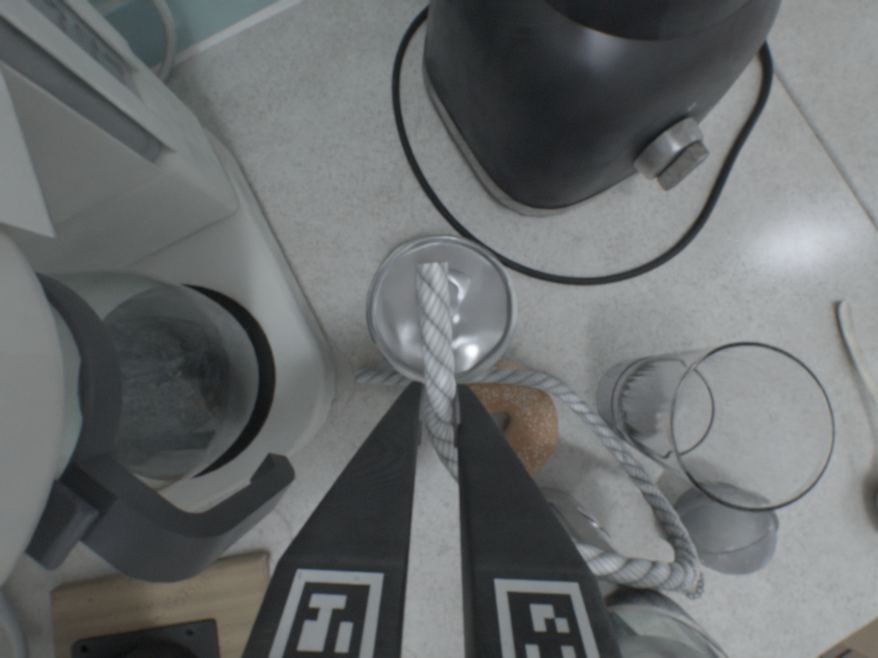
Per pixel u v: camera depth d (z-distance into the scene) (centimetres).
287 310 23.7
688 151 19.7
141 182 17.6
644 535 26.4
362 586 7.1
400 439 11.0
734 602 26.2
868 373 26.7
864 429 27.2
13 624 24.8
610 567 14.4
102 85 13.7
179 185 19.2
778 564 26.4
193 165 19.2
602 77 16.2
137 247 22.1
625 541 26.4
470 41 19.0
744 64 18.7
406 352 16.3
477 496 9.3
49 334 8.9
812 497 26.8
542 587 7.4
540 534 8.4
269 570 26.0
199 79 28.5
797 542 26.5
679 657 11.3
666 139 19.9
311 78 28.6
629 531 26.5
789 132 28.7
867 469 27.0
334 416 26.8
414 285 16.4
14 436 7.8
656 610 13.8
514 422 25.1
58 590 24.6
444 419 13.4
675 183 21.6
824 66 29.2
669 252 27.4
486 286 16.5
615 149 19.6
